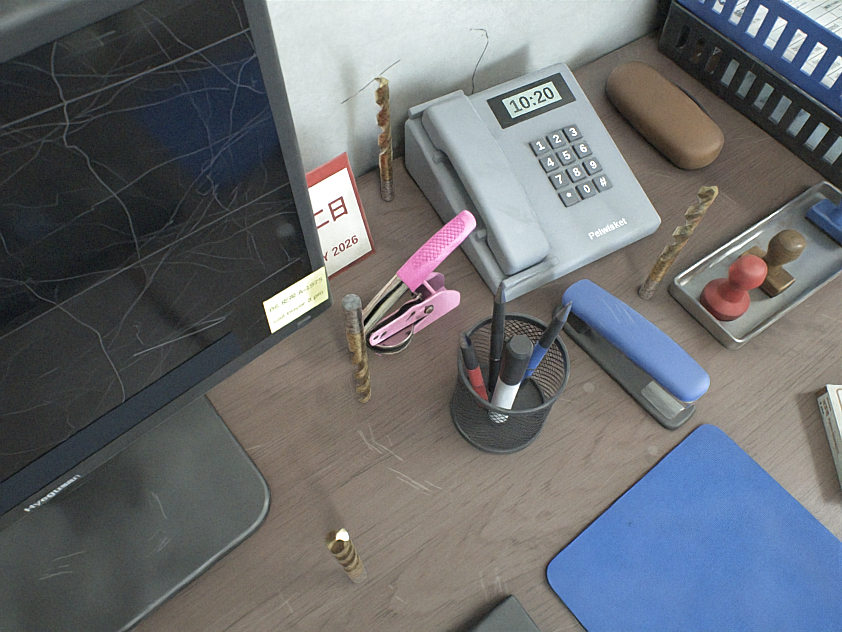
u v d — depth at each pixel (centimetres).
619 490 50.0
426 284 54.9
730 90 70.6
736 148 68.6
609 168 61.8
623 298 58.9
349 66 55.0
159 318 35.4
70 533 46.9
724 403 53.7
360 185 65.7
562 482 50.3
